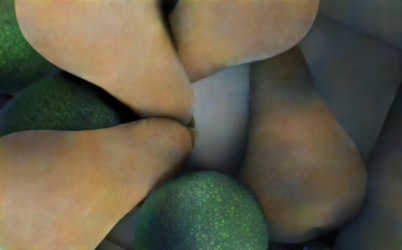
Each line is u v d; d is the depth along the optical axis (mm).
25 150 324
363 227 379
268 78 419
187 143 382
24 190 315
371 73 459
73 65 350
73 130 380
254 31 382
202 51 401
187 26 399
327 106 453
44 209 316
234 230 341
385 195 361
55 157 326
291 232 390
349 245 393
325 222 385
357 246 373
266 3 374
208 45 397
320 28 464
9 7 376
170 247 340
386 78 459
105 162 344
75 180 326
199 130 447
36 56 389
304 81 416
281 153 381
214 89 453
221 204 342
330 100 454
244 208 349
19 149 325
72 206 323
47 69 403
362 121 452
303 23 390
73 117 380
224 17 382
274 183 379
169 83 380
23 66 386
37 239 317
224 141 446
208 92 452
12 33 376
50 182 319
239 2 376
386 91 457
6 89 396
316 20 465
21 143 328
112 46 341
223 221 339
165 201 350
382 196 367
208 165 442
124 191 351
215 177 357
